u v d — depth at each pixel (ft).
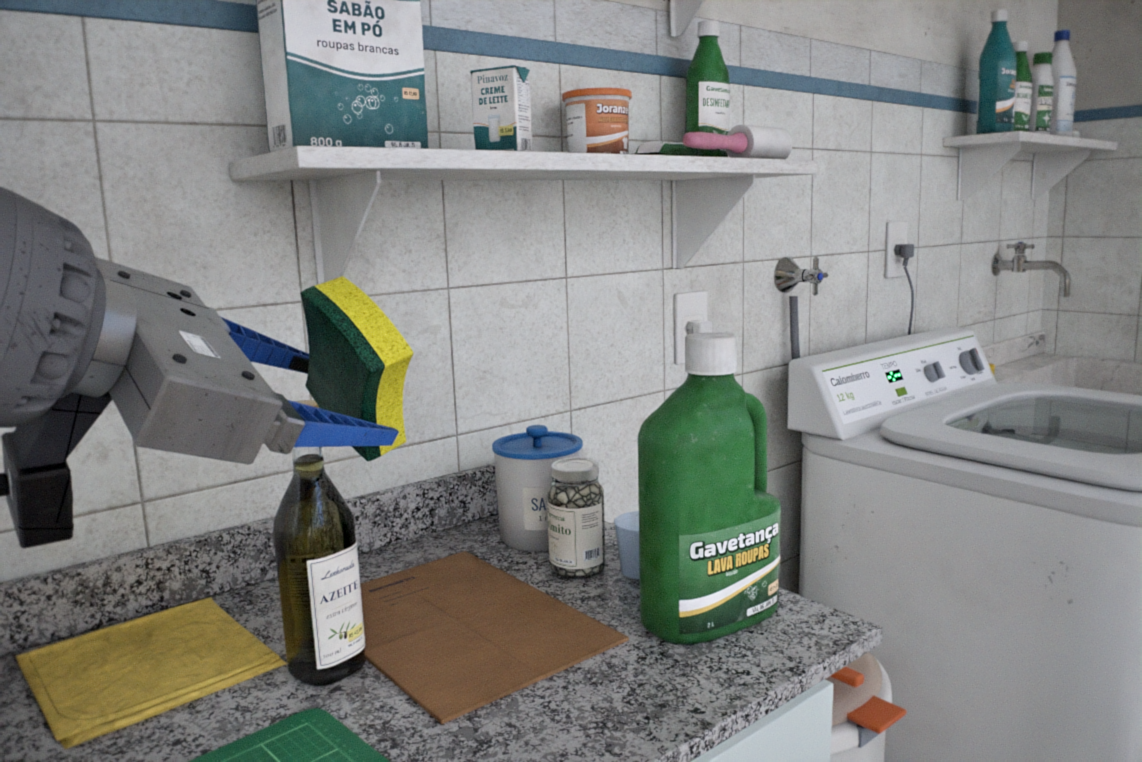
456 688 2.415
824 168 5.239
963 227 6.465
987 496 4.062
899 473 4.419
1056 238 7.406
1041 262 6.584
